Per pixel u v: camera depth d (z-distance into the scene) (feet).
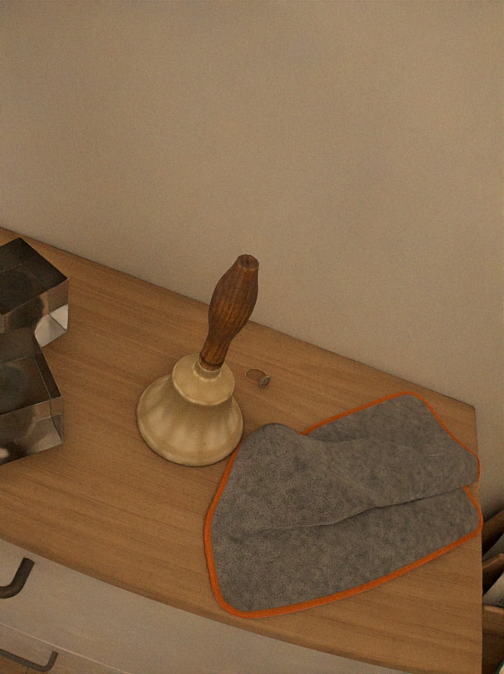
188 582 1.043
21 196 1.475
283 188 1.288
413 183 1.200
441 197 1.206
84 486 1.114
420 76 1.026
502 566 1.787
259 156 1.242
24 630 2.088
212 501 1.183
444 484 1.343
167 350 1.434
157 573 1.037
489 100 1.022
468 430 1.565
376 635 1.070
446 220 1.244
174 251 1.500
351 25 0.986
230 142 1.232
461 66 0.989
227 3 1.004
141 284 1.570
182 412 1.173
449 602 1.167
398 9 0.942
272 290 1.520
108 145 1.303
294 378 1.501
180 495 1.170
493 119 1.048
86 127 1.278
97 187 1.401
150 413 1.238
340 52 1.030
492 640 1.858
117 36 1.096
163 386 1.237
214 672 1.672
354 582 1.137
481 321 1.425
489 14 0.902
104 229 1.498
